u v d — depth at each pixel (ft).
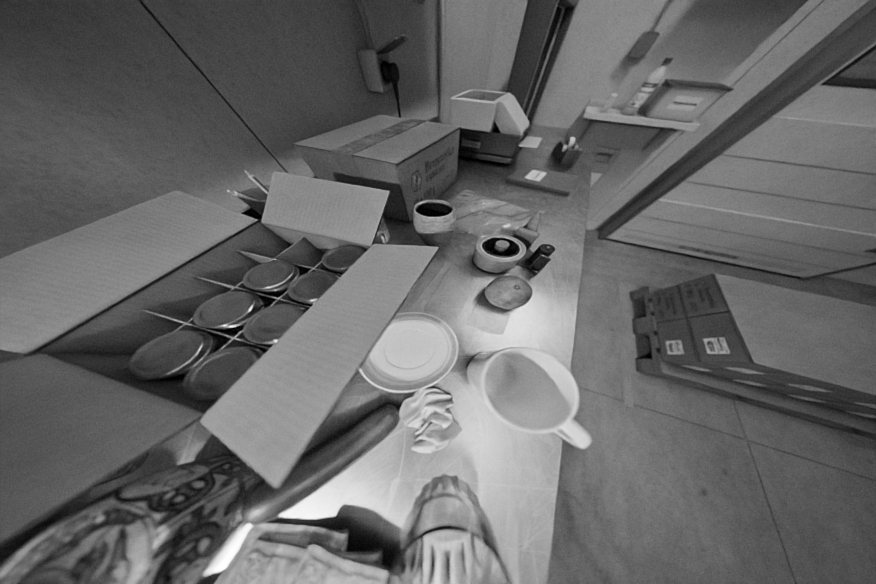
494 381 0.810
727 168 3.430
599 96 3.322
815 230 3.830
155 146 0.855
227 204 1.151
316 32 1.160
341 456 0.577
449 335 0.893
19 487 0.334
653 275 4.848
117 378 0.539
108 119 0.741
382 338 0.900
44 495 0.330
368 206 0.846
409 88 1.990
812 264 4.463
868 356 2.301
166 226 0.782
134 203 0.872
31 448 0.379
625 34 2.707
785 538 2.348
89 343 0.633
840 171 3.062
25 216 0.690
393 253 0.764
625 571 2.167
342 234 0.877
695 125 2.951
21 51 0.585
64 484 0.345
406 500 0.617
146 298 0.707
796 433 2.982
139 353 0.584
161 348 0.596
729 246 4.661
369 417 0.652
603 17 2.639
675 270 4.976
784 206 3.688
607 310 4.195
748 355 2.275
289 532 0.560
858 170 2.997
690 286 3.275
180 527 0.423
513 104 1.824
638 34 2.678
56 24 0.608
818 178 3.207
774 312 2.631
